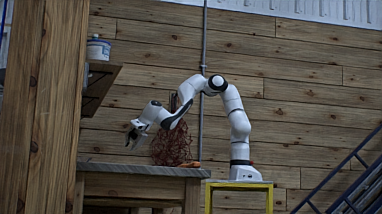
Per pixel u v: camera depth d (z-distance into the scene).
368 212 3.936
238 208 4.521
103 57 2.917
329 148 4.834
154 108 3.329
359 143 4.918
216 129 4.605
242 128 3.418
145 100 4.499
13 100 2.536
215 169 4.535
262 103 4.756
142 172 2.622
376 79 5.091
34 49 2.210
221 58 4.740
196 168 2.747
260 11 4.914
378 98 5.057
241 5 4.884
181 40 4.679
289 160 4.717
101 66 2.883
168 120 3.366
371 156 4.923
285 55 4.901
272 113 4.762
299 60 4.928
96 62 2.833
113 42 4.525
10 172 2.472
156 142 4.454
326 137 4.848
